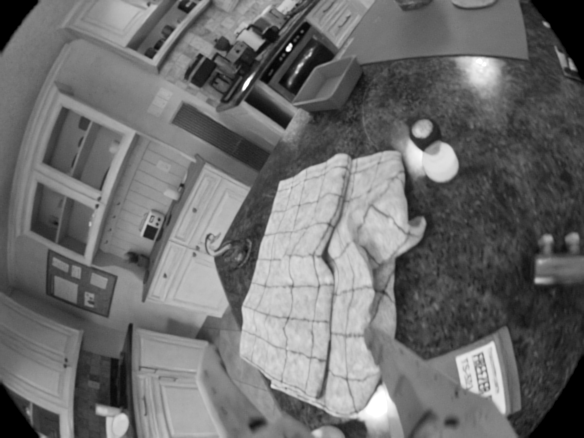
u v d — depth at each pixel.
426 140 0.147
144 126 1.504
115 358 1.605
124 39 0.955
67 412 0.620
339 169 0.271
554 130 0.089
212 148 1.834
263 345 0.271
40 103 0.930
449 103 0.193
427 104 0.217
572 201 0.072
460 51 0.186
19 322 0.821
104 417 0.966
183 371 1.499
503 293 0.108
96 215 1.309
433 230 0.174
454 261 0.149
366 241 0.187
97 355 1.482
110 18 0.820
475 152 0.158
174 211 1.517
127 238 1.735
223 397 0.058
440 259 0.160
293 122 0.465
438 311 0.144
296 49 1.213
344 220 0.186
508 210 0.123
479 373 0.091
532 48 0.095
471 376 0.094
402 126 0.239
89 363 1.335
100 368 1.383
